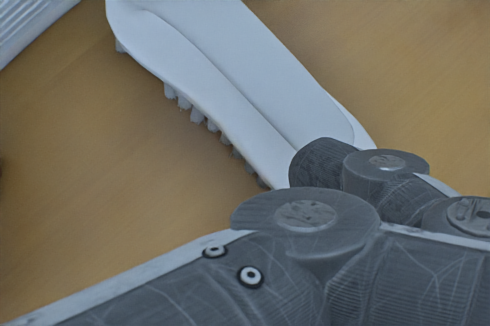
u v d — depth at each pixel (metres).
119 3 0.230
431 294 0.062
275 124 0.204
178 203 0.263
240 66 0.200
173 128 0.269
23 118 0.267
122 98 0.271
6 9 0.232
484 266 0.062
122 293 0.059
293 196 0.084
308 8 0.283
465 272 0.062
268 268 0.065
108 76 0.273
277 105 0.201
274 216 0.077
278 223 0.075
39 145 0.265
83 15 0.278
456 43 0.284
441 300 0.061
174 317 0.055
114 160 0.265
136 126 0.269
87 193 0.262
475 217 0.097
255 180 0.266
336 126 0.204
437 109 0.277
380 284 0.065
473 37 0.285
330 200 0.082
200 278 0.061
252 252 0.067
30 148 0.264
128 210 0.261
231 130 0.234
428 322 0.061
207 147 0.268
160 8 0.203
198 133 0.269
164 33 0.237
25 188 0.261
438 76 0.280
